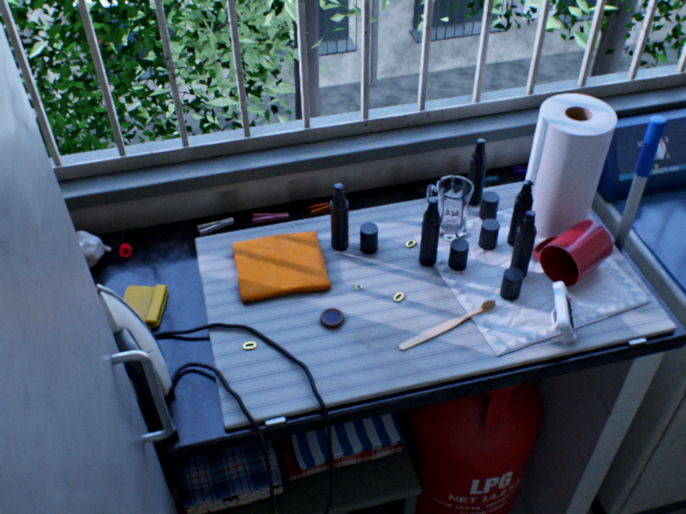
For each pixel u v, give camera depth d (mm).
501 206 1386
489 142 1445
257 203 1405
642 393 1327
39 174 593
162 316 1211
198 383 1112
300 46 1254
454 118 1438
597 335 1155
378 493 1430
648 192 1491
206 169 1332
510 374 1118
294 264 1256
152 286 1261
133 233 1360
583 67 1442
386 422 1487
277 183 1384
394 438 1462
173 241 1343
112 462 677
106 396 708
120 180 1312
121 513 675
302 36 1242
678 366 1335
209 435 1046
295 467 1444
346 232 1277
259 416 1054
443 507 1643
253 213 1397
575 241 1193
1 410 395
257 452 1418
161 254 1318
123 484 712
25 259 502
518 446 1499
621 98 1490
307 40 6386
